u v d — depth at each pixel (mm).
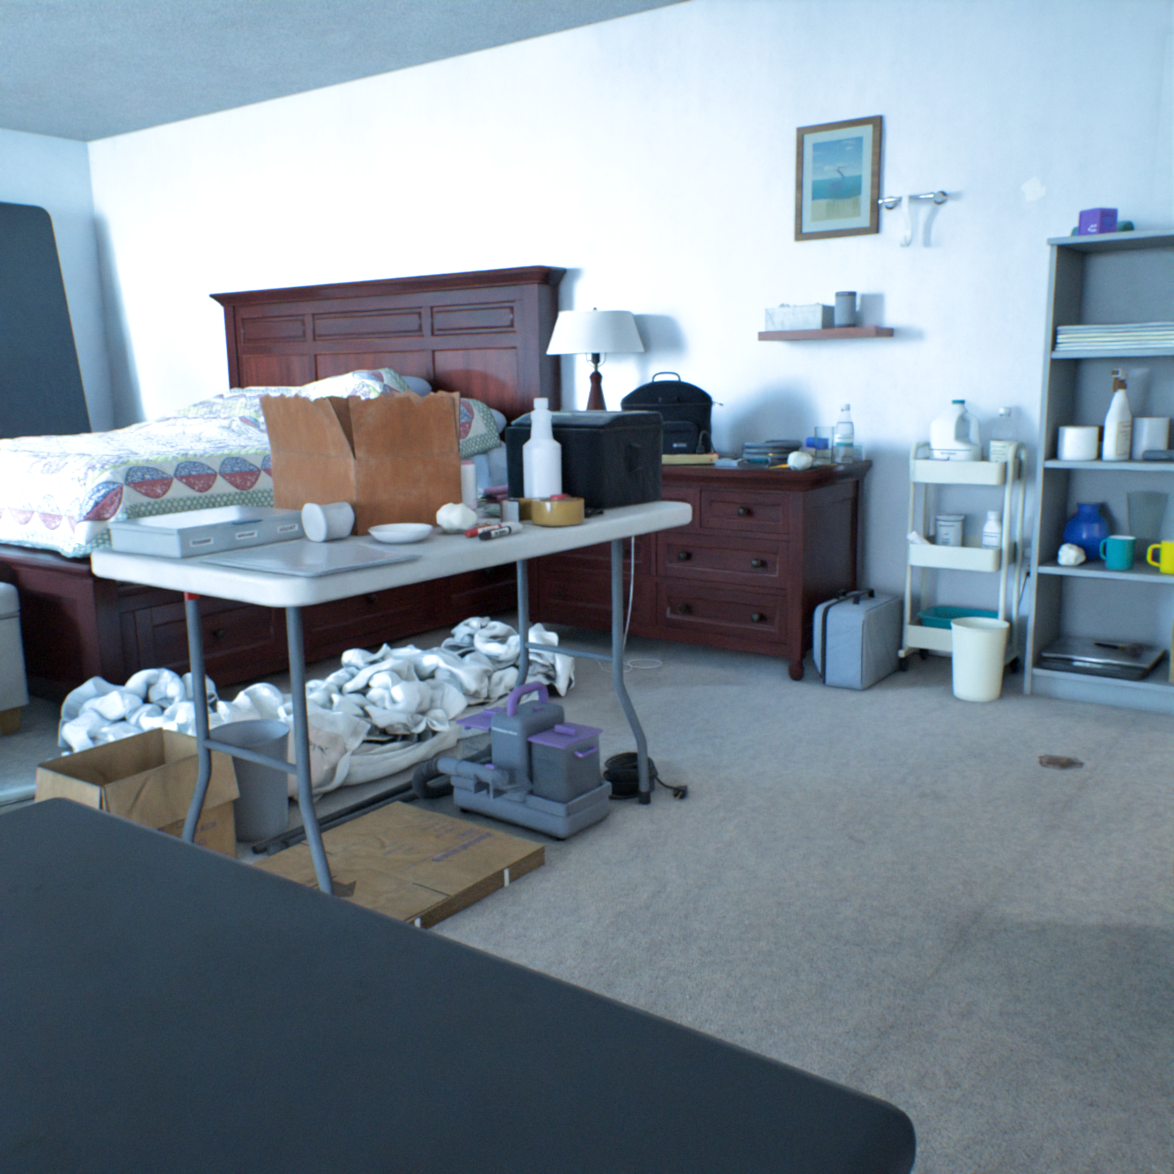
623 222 4694
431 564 2001
